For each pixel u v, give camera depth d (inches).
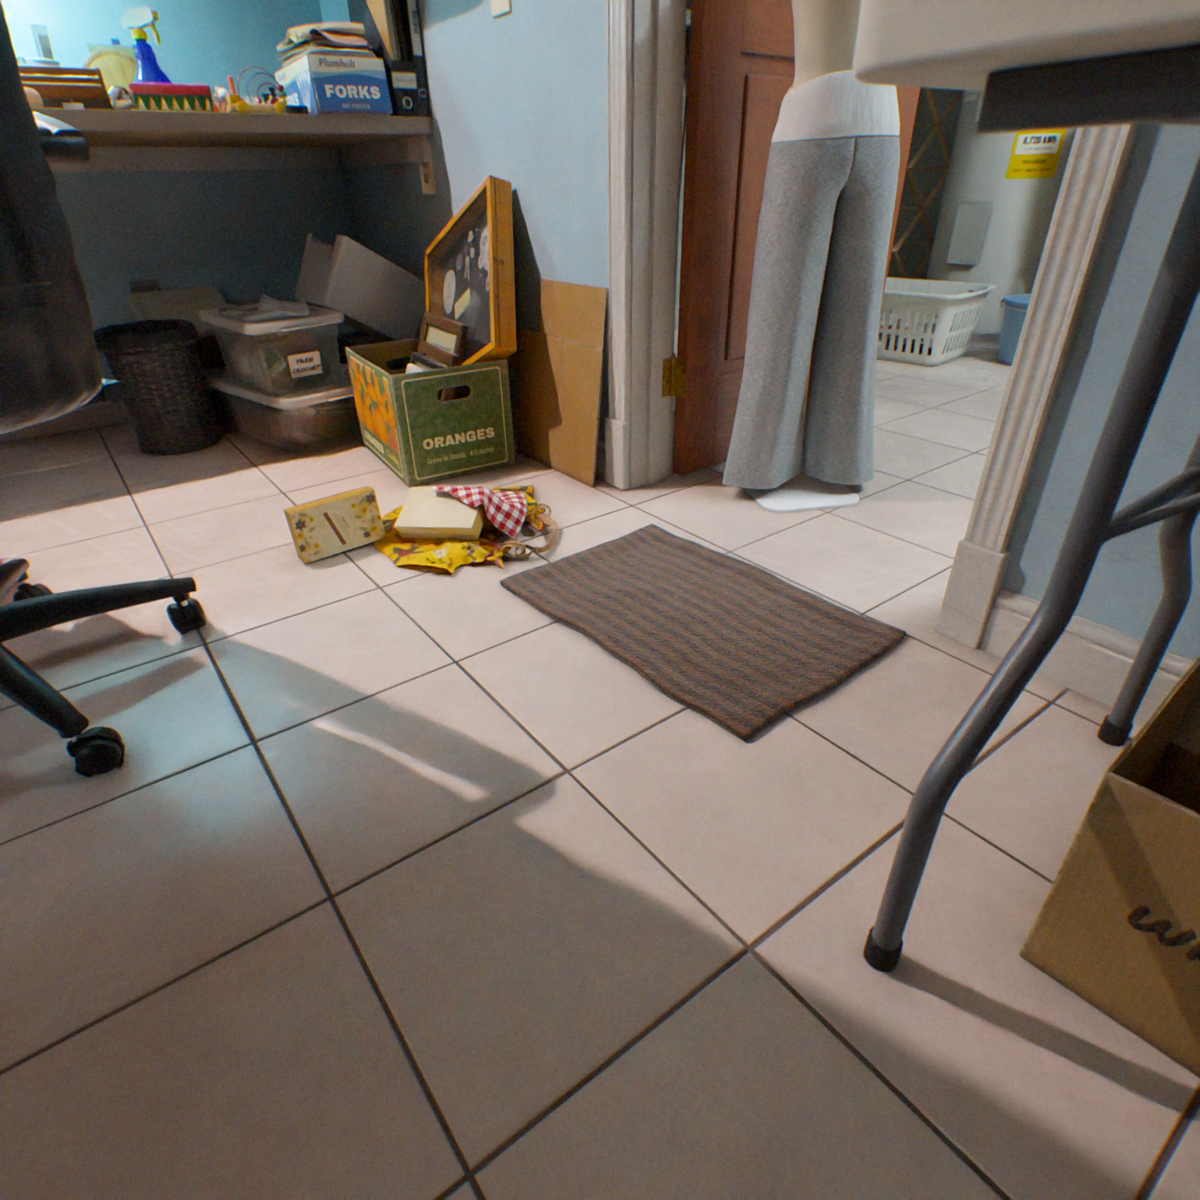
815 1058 23.96
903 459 73.99
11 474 76.95
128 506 68.26
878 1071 23.63
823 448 64.57
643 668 42.71
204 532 62.60
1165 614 32.83
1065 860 24.09
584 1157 21.68
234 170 89.70
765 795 34.28
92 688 43.11
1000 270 114.95
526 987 26.35
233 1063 24.28
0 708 41.63
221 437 85.78
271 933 28.53
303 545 55.90
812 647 44.51
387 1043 24.73
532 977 26.67
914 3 14.25
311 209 97.15
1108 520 20.71
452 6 67.46
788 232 54.59
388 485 71.43
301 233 97.58
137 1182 21.39
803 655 43.77
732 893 29.62
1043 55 13.28
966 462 72.71
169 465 78.32
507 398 71.85
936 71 14.94
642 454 68.14
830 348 60.49
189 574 55.74
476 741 38.16
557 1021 25.24
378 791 35.16
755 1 54.57
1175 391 32.99
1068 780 34.58
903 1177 21.04
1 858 32.11
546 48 59.09
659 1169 21.37
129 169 83.72
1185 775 31.60
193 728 39.64
